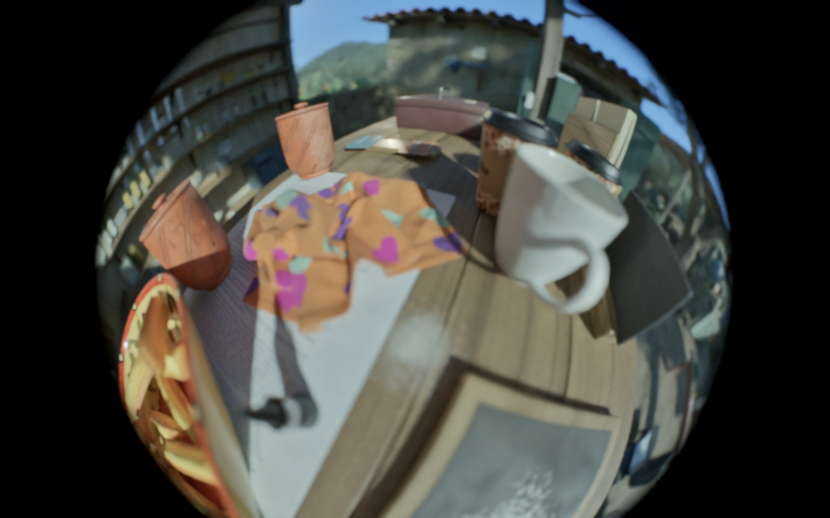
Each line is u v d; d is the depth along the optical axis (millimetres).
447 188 239
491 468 69
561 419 82
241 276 154
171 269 78
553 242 94
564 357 118
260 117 920
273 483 53
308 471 69
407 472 78
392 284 154
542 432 79
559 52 244
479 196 206
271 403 66
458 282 175
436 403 106
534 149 110
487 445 79
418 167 275
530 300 148
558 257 100
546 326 135
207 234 110
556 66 325
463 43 1354
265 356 114
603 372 104
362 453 84
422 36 1389
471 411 93
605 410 83
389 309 142
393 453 86
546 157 115
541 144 113
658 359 710
